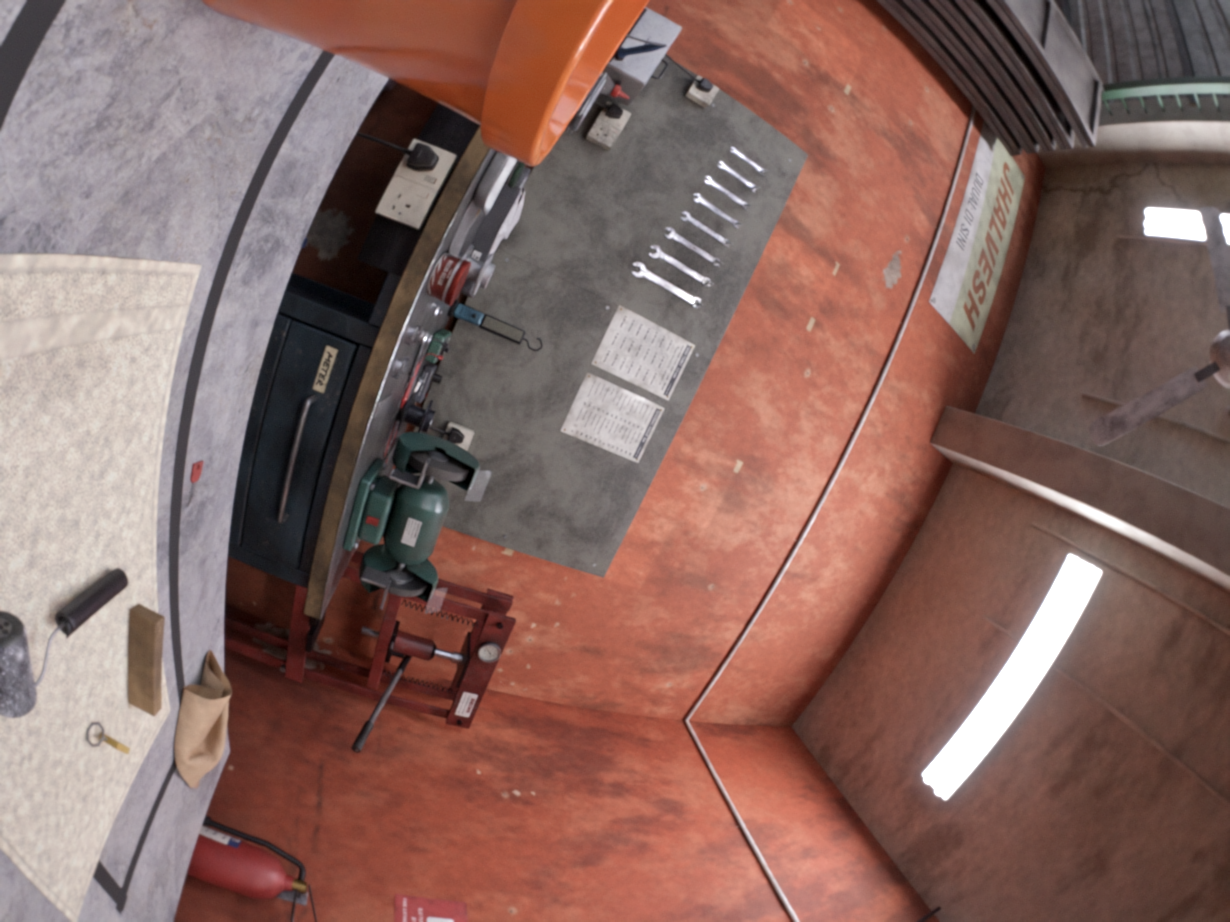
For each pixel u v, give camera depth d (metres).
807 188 1.494
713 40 1.217
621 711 2.045
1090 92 0.992
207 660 0.540
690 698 2.139
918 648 1.986
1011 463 1.601
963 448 1.860
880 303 1.732
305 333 0.698
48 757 0.134
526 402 1.449
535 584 1.708
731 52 1.247
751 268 1.500
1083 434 1.489
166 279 0.244
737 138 1.332
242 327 0.421
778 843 1.515
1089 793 0.913
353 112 0.409
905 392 1.914
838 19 1.260
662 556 1.817
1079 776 0.991
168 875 0.314
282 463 0.753
